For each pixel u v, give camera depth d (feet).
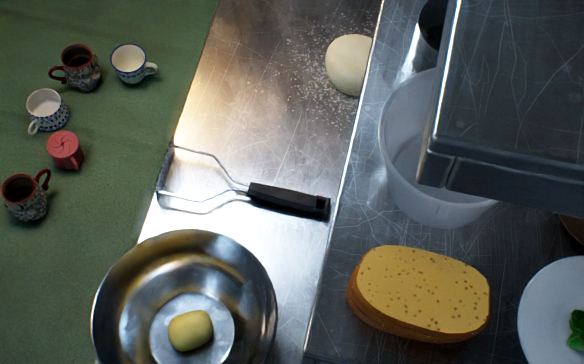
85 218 7.189
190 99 4.387
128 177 7.379
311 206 4.038
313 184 4.173
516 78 1.031
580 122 1.003
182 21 8.179
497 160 1.001
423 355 1.997
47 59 7.933
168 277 3.858
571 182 1.011
